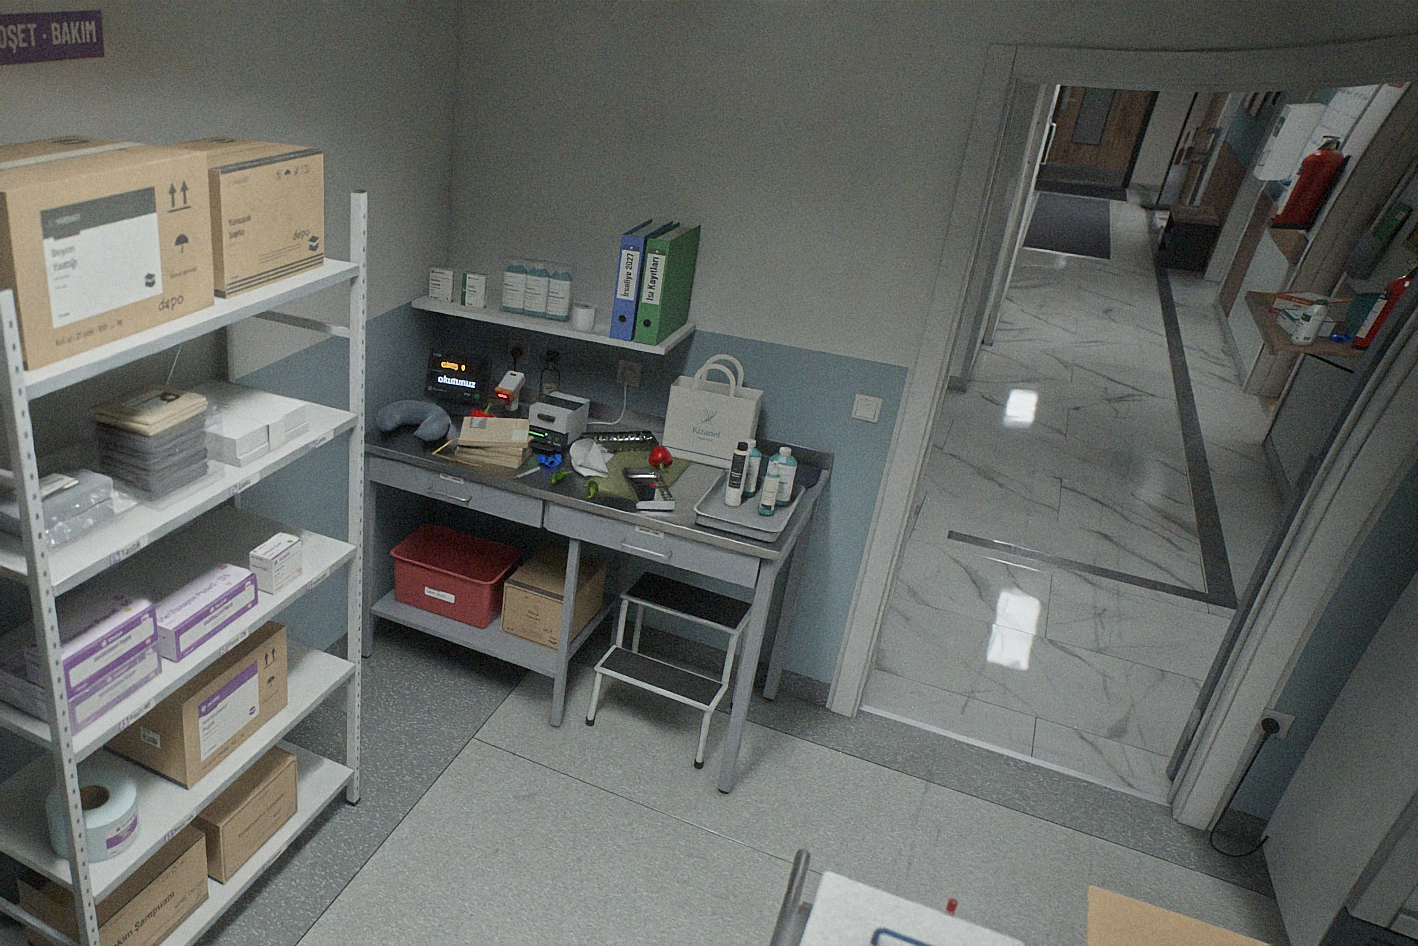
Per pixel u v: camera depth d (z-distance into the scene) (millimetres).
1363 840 2640
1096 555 4893
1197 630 4336
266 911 2945
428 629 3812
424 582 3854
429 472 3524
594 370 3810
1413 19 2507
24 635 2496
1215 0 2610
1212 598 4569
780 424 3540
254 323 3052
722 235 3416
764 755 3586
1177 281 9583
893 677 4003
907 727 3737
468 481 3457
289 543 2712
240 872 2881
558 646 3546
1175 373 7260
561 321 3549
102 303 1961
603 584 3895
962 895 3047
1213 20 2623
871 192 3151
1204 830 3297
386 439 3633
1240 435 6268
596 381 3821
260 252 2339
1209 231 9793
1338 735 2886
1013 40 2831
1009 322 8221
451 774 3459
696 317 3555
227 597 2520
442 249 3903
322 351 3386
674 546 3163
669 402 3489
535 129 3604
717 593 3671
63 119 2304
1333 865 2736
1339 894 2681
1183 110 13453
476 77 3644
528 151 3644
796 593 3648
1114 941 1664
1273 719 3091
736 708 3273
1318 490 2912
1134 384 7031
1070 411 6543
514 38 3529
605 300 3695
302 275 2472
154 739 2597
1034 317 8371
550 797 3377
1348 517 2835
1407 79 2587
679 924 2941
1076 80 2791
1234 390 6979
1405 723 2612
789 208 3284
